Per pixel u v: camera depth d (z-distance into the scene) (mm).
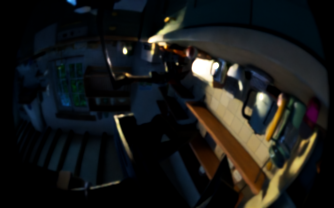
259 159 395
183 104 1448
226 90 734
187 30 293
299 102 70
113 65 1491
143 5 425
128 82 483
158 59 1245
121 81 460
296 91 65
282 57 58
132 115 102
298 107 73
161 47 906
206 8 223
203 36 224
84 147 1392
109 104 1719
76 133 1540
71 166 909
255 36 98
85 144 1468
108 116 1714
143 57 1254
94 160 1341
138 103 2015
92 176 1069
